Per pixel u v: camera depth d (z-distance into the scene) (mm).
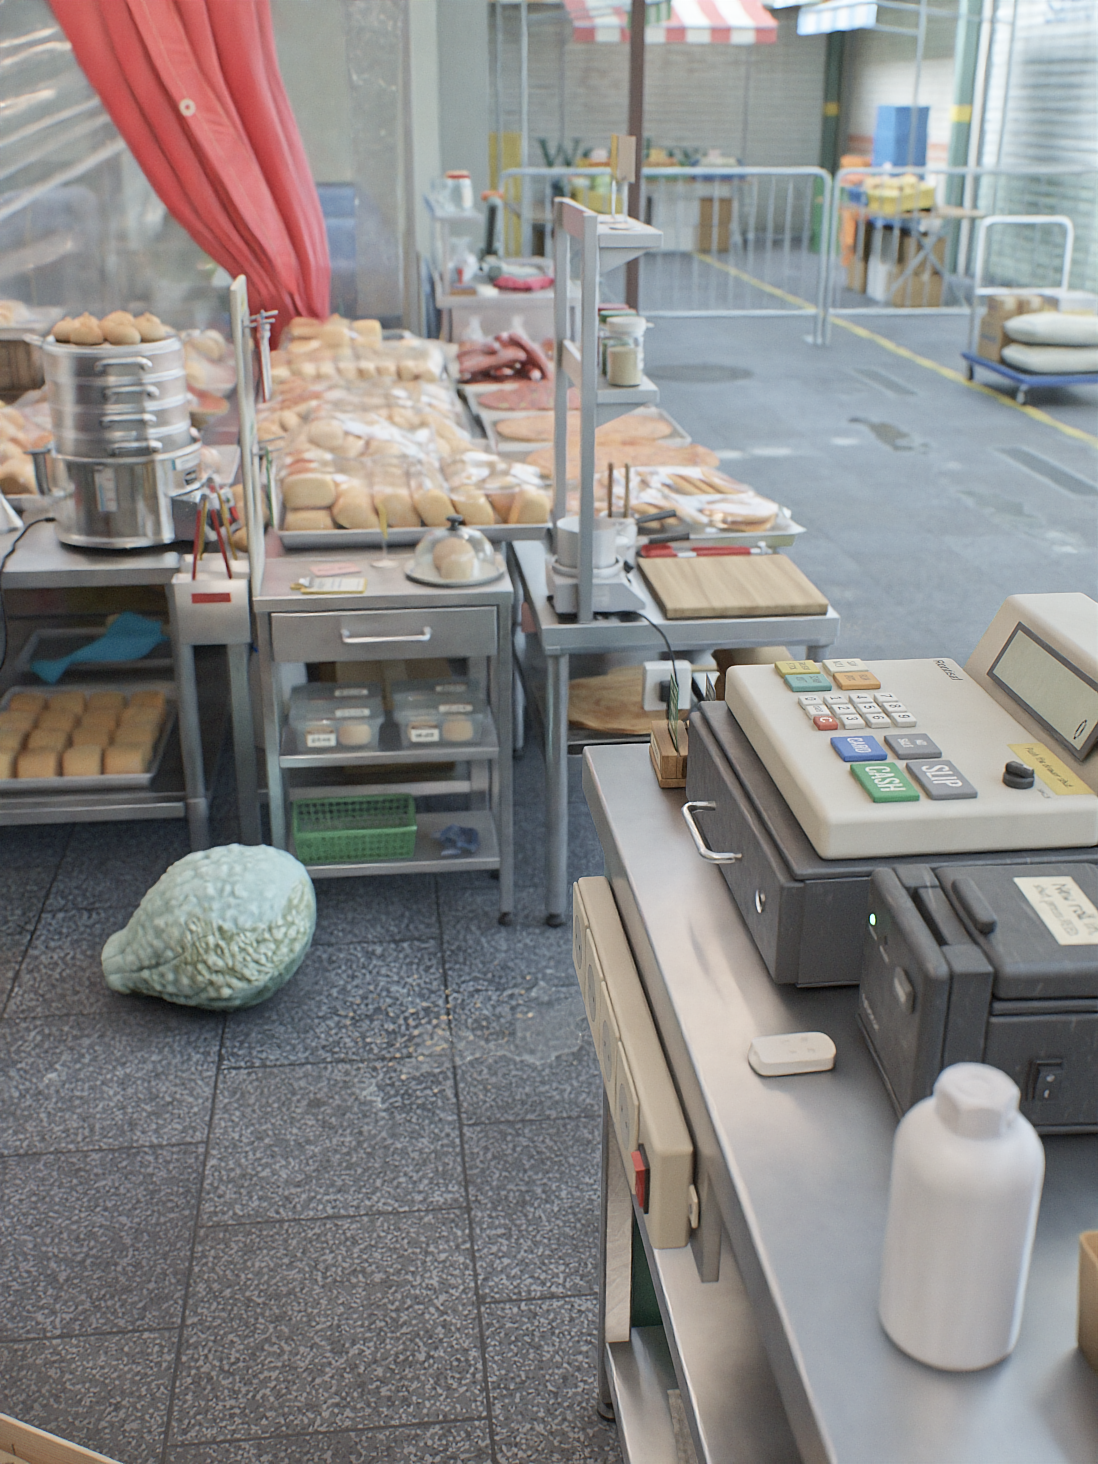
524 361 5053
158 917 2679
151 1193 2335
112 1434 1915
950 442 7397
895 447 7288
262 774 3279
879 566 5449
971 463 6977
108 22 4950
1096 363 8173
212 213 5190
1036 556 5573
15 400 4531
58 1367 2016
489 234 6274
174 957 2661
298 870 2734
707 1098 1060
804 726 1296
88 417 2950
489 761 3848
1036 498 6375
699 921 1285
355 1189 2345
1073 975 970
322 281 5380
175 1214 2291
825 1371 833
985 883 1068
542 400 4566
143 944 2696
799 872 1141
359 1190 2343
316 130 9402
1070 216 12017
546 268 6316
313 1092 2572
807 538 5790
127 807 3160
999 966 971
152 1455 1886
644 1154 1128
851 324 11182
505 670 2880
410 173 5466
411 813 3070
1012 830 1159
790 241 17475
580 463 2735
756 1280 926
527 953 2990
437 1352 2042
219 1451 1892
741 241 17455
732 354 9877
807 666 1414
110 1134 2467
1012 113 13004
